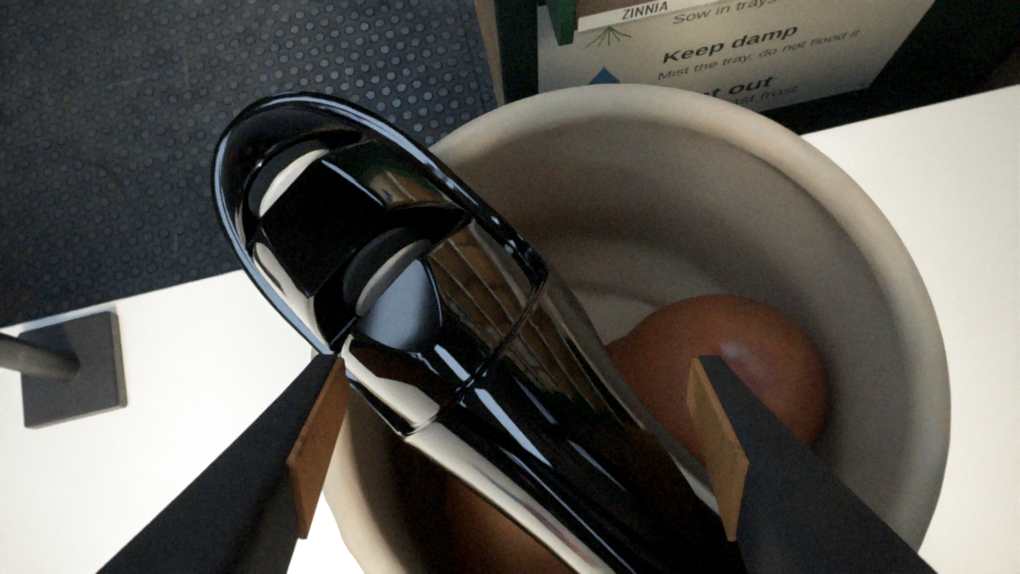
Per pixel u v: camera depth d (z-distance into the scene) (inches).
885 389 9.86
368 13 56.63
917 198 18.61
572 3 19.66
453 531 11.88
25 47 57.11
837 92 43.80
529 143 10.44
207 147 54.27
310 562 16.94
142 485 17.51
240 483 3.54
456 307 4.42
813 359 11.70
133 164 54.16
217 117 54.87
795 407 11.32
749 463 3.77
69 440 17.85
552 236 16.16
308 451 4.01
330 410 4.48
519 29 31.20
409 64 55.37
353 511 8.28
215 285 18.71
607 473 4.03
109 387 17.66
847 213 9.07
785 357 11.40
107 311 18.18
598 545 4.02
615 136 10.68
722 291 16.04
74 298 51.71
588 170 12.11
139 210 53.21
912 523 8.02
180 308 18.59
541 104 9.45
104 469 17.64
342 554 16.96
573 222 15.24
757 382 11.36
